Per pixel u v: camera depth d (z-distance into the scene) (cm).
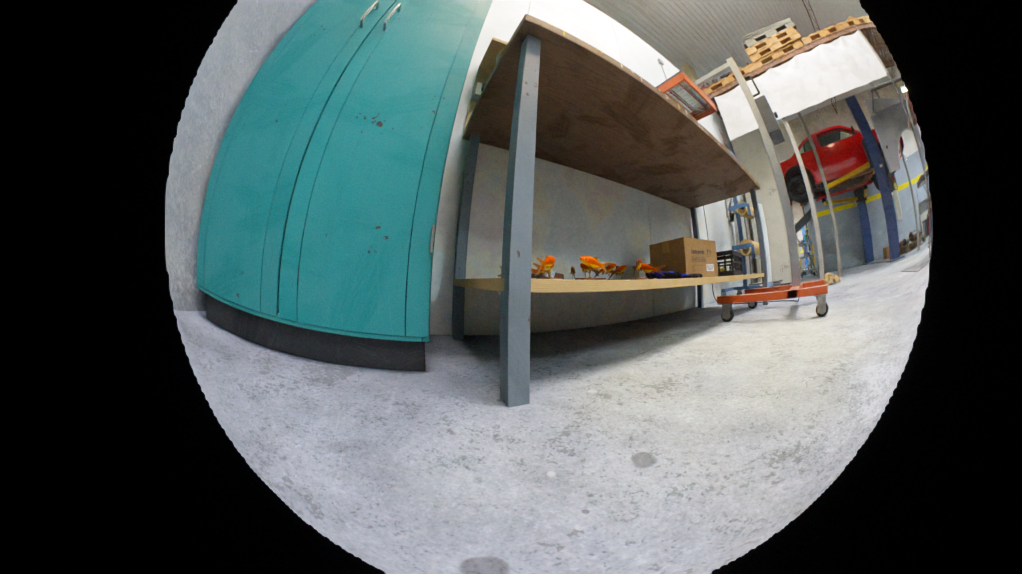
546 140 107.0
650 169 130.0
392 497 9.4
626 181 147.5
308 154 36.8
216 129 17.4
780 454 9.8
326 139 39.5
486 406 33.5
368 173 44.3
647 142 104.2
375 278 41.6
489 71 118.1
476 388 40.5
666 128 92.4
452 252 93.5
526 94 48.7
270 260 29.1
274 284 28.8
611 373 50.5
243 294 23.0
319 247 36.3
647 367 52.2
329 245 37.6
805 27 184.8
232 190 23.5
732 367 40.9
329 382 26.8
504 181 111.4
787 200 90.5
